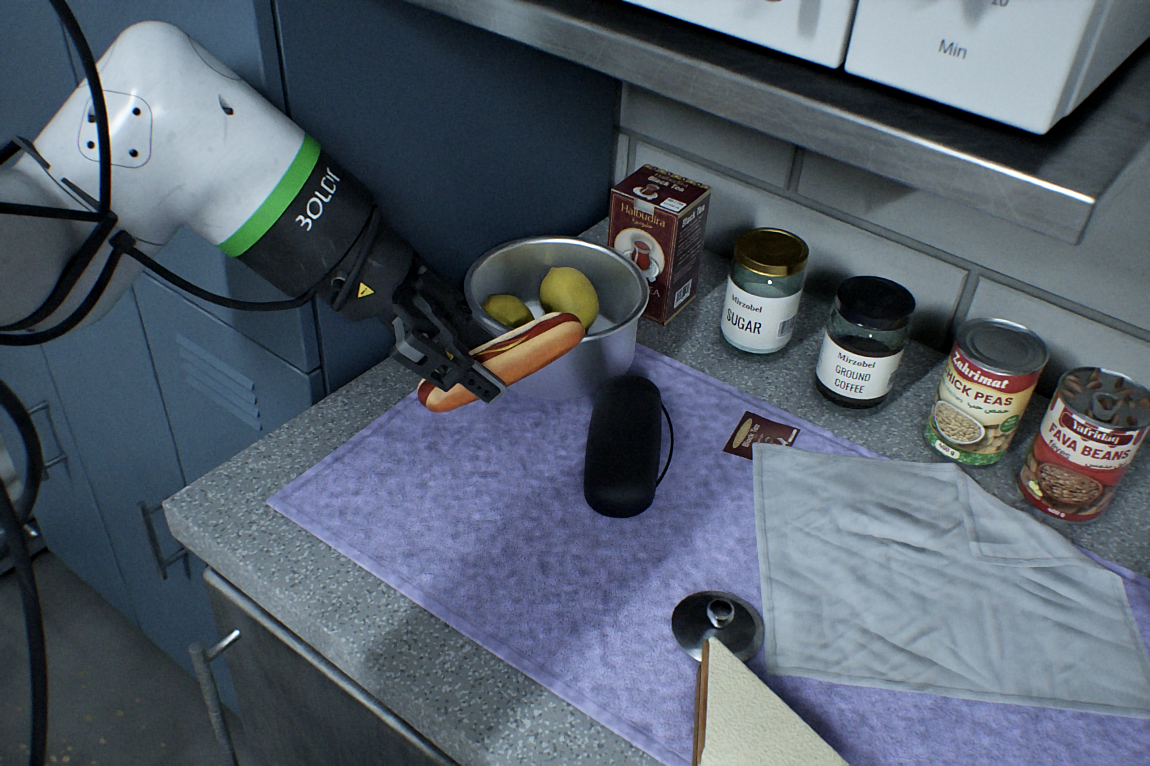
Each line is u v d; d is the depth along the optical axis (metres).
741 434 0.943
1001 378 0.866
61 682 1.776
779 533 0.857
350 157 0.882
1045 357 0.877
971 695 0.747
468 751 0.719
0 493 0.447
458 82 0.947
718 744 0.660
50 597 1.908
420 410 0.955
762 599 0.805
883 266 1.067
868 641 0.778
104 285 0.664
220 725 0.936
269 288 0.927
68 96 0.988
